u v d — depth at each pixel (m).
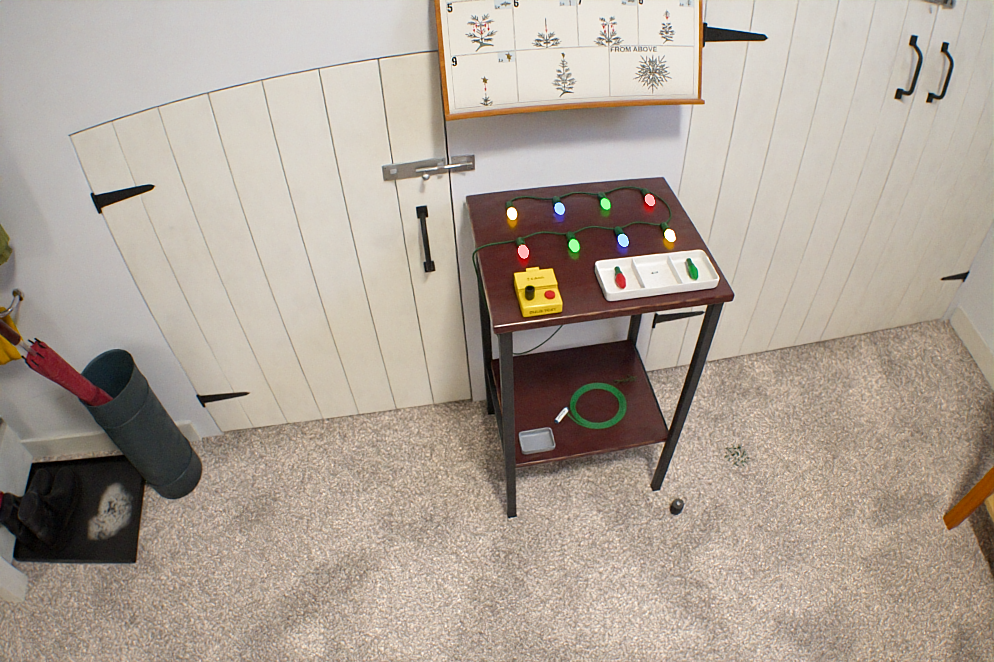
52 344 1.206
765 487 1.444
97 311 1.172
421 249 1.244
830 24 0.972
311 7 0.831
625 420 1.339
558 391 1.395
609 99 0.962
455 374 1.551
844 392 1.629
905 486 1.408
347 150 1.044
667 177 1.208
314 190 1.091
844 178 1.276
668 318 1.533
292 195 1.088
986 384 1.619
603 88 0.950
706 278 0.980
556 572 1.325
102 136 0.890
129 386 1.164
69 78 0.785
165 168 0.977
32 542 1.259
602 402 1.373
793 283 1.522
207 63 0.854
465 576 1.321
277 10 0.820
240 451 1.537
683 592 1.277
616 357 1.457
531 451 1.279
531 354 1.468
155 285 1.165
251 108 0.939
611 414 1.351
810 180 1.267
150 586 1.260
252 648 1.183
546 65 0.915
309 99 0.954
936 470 1.430
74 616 1.173
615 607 1.263
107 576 1.263
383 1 0.851
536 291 0.935
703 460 1.506
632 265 0.991
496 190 1.168
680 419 1.228
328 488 1.470
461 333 1.446
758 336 1.663
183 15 0.779
